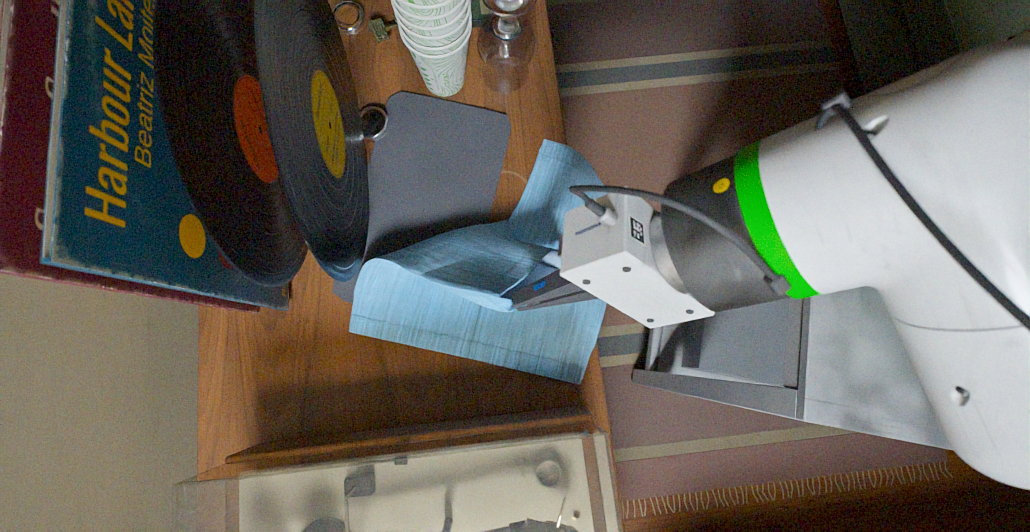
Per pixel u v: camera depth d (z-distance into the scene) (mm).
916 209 215
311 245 383
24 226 284
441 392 570
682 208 258
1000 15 993
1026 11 993
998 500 1206
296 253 528
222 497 545
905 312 265
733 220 290
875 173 240
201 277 399
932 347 258
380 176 617
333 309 588
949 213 226
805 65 1433
